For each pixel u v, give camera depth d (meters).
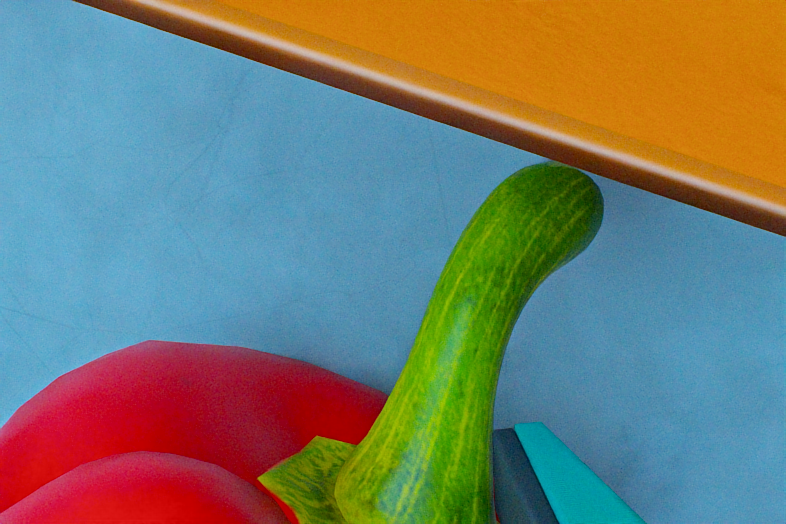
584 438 0.152
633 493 0.153
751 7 0.103
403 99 0.087
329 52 0.087
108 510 0.096
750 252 0.140
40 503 0.101
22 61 0.149
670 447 0.150
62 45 0.147
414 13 0.093
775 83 0.097
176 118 0.148
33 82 0.150
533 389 0.151
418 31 0.091
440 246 0.147
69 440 0.116
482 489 0.118
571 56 0.093
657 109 0.089
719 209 0.085
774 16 0.102
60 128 0.151
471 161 0.143
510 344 0.150
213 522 0.097
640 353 0.147
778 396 0.145
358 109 0.143
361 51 0.086
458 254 0.122
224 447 0.118
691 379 0.147
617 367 0.148
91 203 0.154
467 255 0.121
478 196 0.144
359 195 0.147
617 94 0.090
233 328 0.156
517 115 0.086
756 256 0.140
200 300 0.156
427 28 0.091
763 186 0.084
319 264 0.151
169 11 0.088
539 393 0.151
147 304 0.158
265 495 0.112
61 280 0.159
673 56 0.097
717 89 0.094
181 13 0.088
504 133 0.086
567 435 0.152
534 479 0.109
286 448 0.126
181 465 0.104
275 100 0.145
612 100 0.089
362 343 0.154
